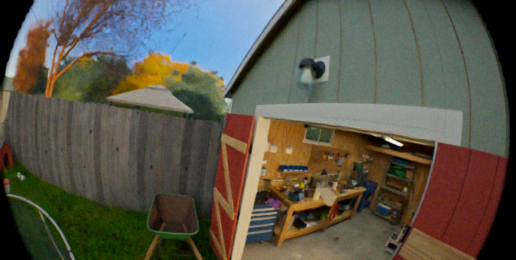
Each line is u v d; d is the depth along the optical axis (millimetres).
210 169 2542
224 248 1550
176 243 1813
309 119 820
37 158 883
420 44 285
